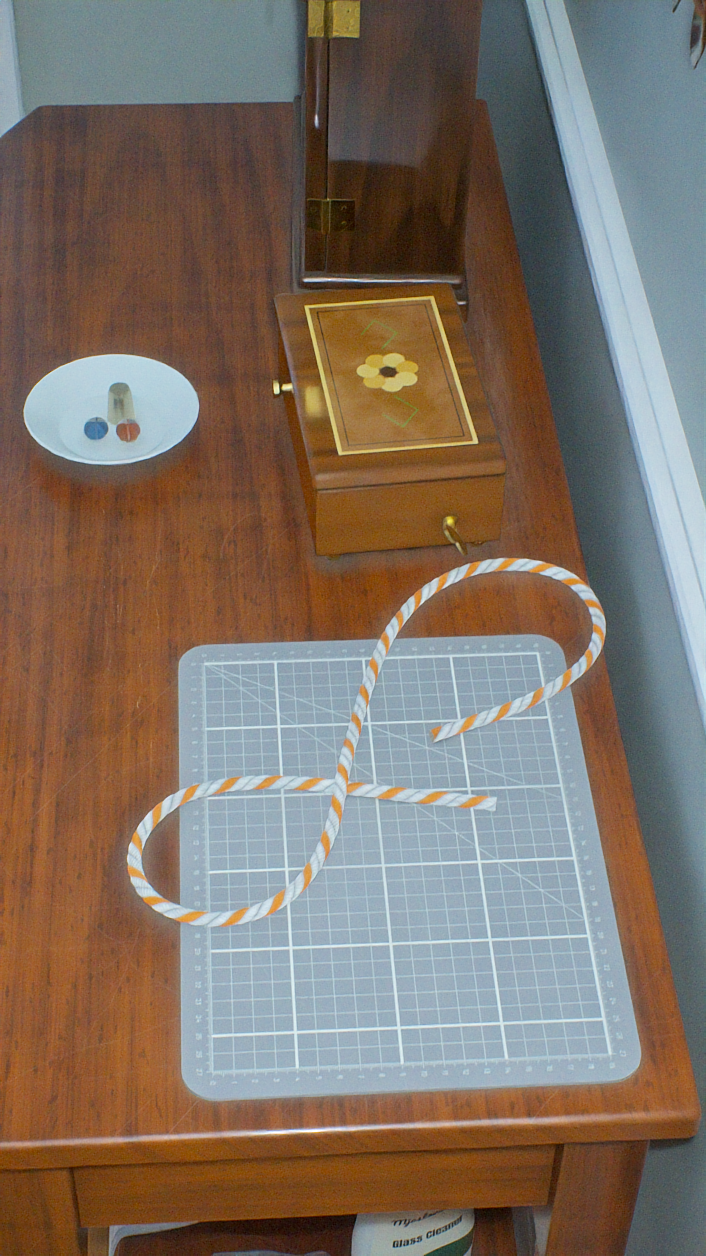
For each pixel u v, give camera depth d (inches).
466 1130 38.23
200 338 54.97
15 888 41.79
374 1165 41.81
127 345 54.68
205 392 53.34
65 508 50.03
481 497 47.87
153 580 48.30
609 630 51.58
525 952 40.82
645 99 45.42
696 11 36.01
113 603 47.72
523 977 40.40
